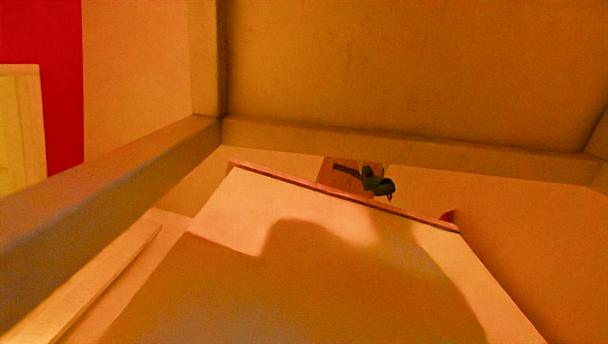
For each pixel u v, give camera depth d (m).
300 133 0.271
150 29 1.834
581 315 0.316
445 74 0.271
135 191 0.146
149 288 0.224
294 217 0.385
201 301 0.228
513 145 0.296
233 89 0.285
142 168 0.150
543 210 0.391
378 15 0.254
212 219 0.327
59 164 2.008
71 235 0.109
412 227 0.470
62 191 0.118
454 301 0.328
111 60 1.921
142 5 1.781
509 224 0.438
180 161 0.194
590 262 0.322
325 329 0.240
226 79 0.278
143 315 0.204
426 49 0.263
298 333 0.229
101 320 1.463
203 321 0.213
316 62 0.272
